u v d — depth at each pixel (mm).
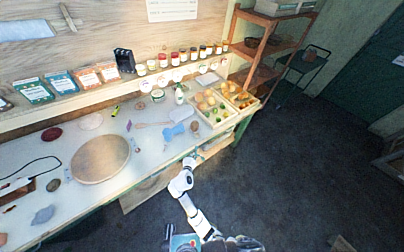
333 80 2827
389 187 1885
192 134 1131
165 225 1363
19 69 780
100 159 909
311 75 2904
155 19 1016
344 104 2845
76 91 870
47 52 802
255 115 2579
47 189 795
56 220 718
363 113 2677
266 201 1654
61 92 832
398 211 1698
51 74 767
